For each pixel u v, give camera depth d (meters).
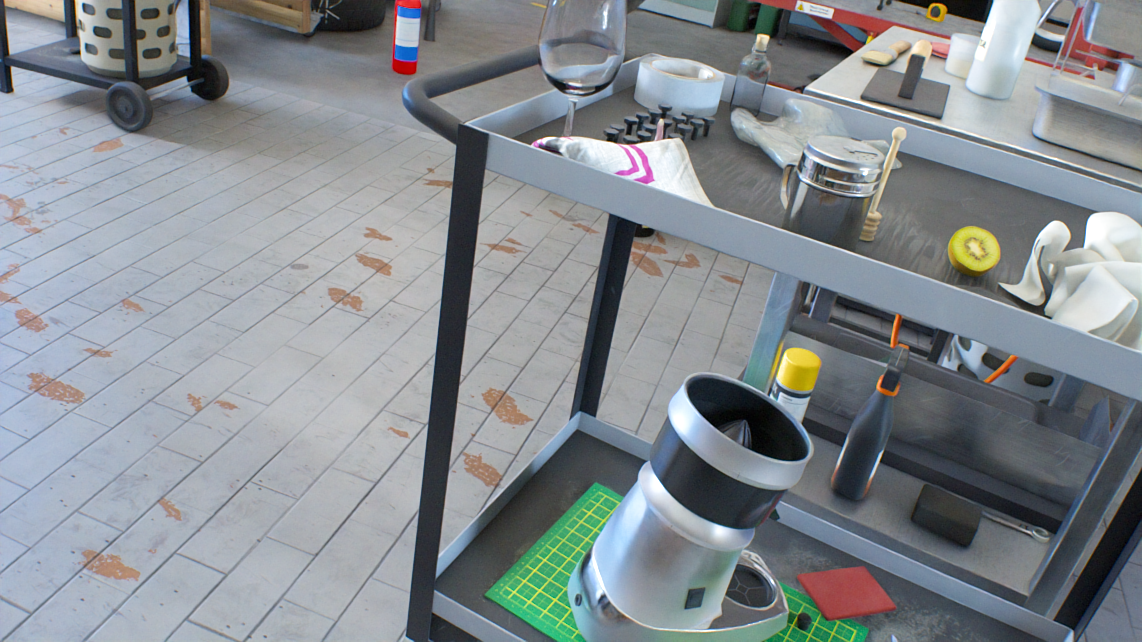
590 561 1.201
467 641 1.193
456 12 5.128
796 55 5.506
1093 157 1.165
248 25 4.235
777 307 1.417
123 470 1.602
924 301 0.734
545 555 1.296
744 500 1.048
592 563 1.195
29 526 1.453
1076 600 1.256
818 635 1.243
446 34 4.659
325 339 2.058
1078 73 3.495
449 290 0.968
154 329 1.992
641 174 0.841
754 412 1.176
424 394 1.931
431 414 1.050
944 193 1.031
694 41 5.422
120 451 1.642
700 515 1.064
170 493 1.572
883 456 1.633
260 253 2.361
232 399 1.822
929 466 1.602
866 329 2.207
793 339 1.689
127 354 1.898
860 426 1.484
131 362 1.877
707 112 1.151
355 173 2.915
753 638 1.192
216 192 2.636
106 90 3.226
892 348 1.964
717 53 5.233
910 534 1.479
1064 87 1.221
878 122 1.154
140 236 2.342
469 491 1.689
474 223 0.919
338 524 1.569
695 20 5.851
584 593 1.184
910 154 1.146
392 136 3.257
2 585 1.342
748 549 1.377
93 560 1.418
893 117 1.206
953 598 1.346
